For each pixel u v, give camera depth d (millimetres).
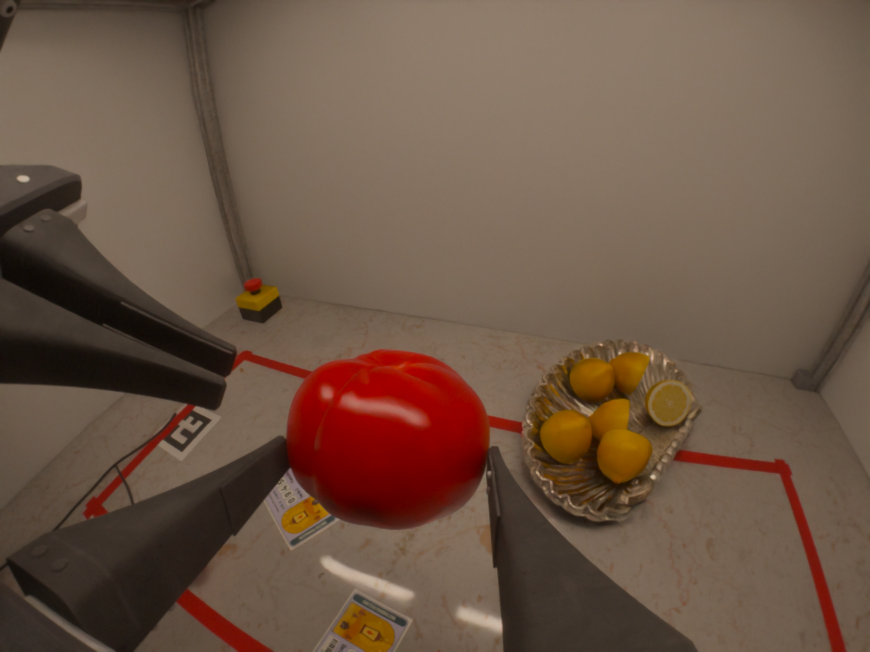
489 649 229
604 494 331
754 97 283
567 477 352
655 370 475
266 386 528
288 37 440
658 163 385
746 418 401
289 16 418
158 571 64
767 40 237
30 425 337
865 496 246
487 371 539
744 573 234
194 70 492
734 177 348
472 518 343
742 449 360
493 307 608
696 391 462
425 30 387
